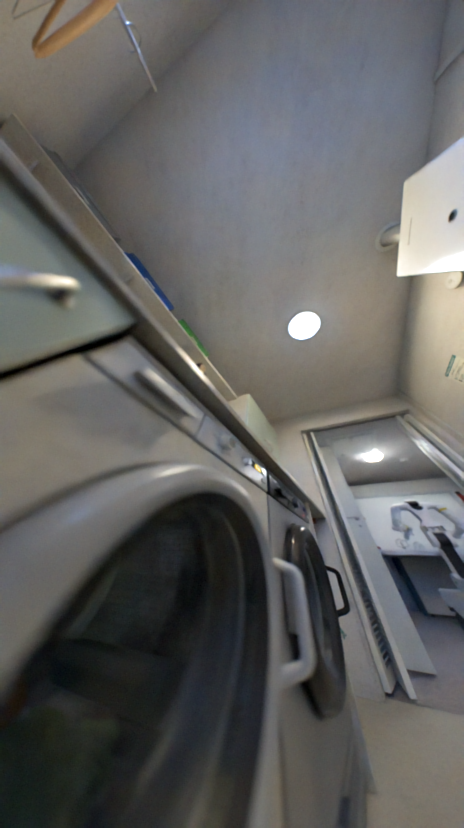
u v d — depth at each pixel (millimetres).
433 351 1358
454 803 442
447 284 1020
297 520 787
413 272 883
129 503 156
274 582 323
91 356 221
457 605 1581
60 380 185
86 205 835
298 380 2020
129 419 239
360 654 886
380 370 1886
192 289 1384
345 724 472
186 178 987
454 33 675
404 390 1937
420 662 1025
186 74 777
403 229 843
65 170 818
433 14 680
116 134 892
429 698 812
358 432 2725
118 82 741
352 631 947
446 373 1322
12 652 87
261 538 348
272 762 186
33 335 162
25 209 198
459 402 1316
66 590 109
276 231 1131
